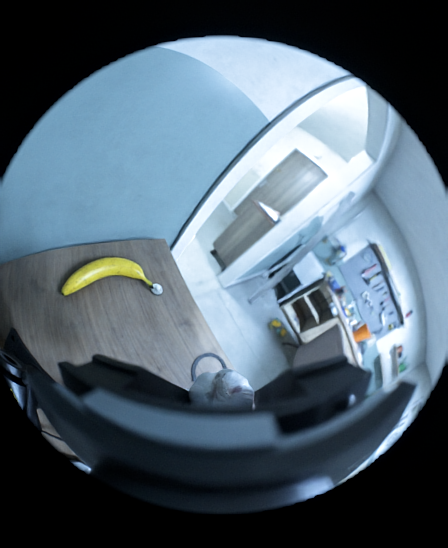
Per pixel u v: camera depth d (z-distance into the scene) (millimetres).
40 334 95
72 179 121
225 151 251
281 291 2661
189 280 1492
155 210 314
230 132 206
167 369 219
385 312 1464
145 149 168
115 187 198
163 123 138
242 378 98
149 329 241
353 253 1833
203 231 2116
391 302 1377
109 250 260
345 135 878
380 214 1342
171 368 224
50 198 108
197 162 250
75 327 152
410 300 1068
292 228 1137
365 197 1456
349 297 1967
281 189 2420
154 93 78
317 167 1859
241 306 1762
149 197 270
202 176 293
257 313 1878
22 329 65
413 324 963
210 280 1677
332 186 830
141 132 135
